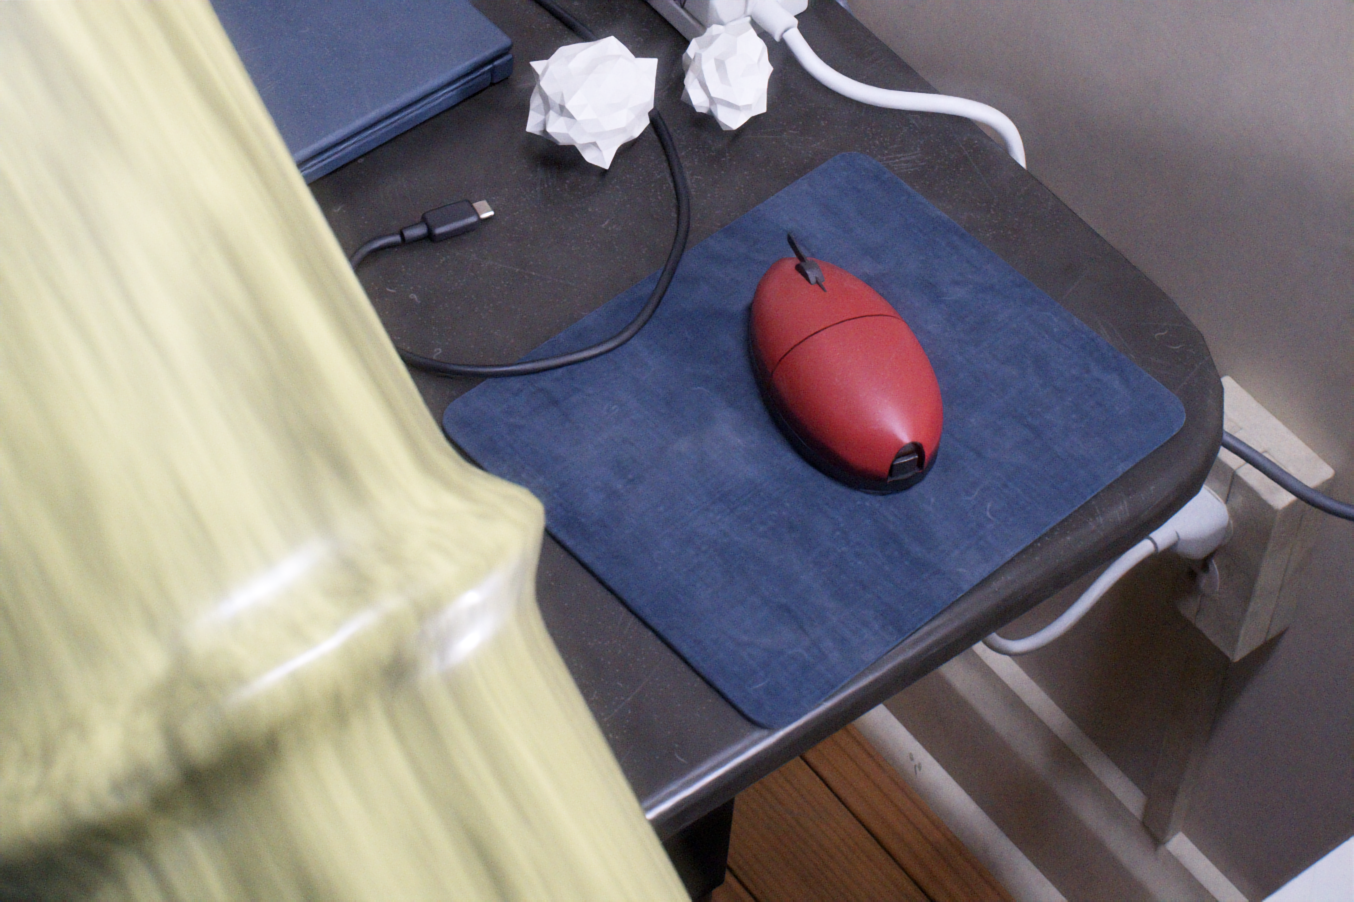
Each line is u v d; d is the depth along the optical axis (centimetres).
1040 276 128.6
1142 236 164.0
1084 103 163.7
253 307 36.5
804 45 135.1
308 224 38.1
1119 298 127.9
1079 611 158.2
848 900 193.2
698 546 118.1
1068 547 119.3
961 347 125.4
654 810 110.7
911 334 122.2
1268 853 176.2
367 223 129.3
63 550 35.0
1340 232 151.2
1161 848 182.7
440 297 126.6
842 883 194.0
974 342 125.6
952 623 116.7
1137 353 125.9
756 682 114.0
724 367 124.2
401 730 35.6
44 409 35.1
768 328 122.5
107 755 34.4
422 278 127.3
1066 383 124.3
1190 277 162.0
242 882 34.8
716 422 122.3
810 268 123.3
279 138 39.0
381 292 126.7
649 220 129.9
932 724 196.7
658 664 114.7
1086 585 180.9
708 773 111.8
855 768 199.8
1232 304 160.1
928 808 197.9
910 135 133.9
